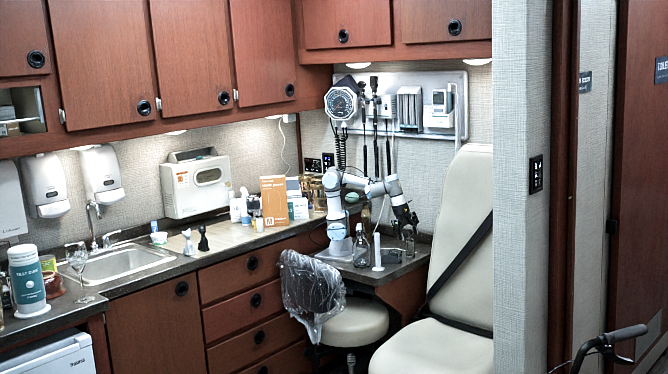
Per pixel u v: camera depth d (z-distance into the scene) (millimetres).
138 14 2522
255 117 3048
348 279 2924
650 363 3224
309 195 3408
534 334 2240
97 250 2722
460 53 2571
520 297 2163
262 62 3018
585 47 2302
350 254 3055
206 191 3117
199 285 2651
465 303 2805
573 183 2212
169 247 2795
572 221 2242
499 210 2151
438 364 2510
